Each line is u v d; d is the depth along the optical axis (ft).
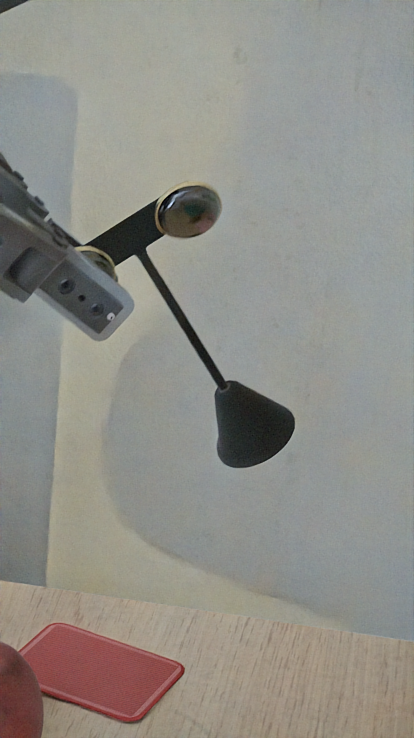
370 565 4.557
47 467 4.565
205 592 4.645
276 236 4.259
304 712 2.920
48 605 3.138
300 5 4.047
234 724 2.873
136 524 4.595
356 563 4.560
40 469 4.570
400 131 4.127
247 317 4.345
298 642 3.104
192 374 4.419
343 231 4.234
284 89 4.123
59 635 3.038
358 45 4.064
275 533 4.556
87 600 3.164
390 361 4.342
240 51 4.103
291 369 4.382
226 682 2.976
